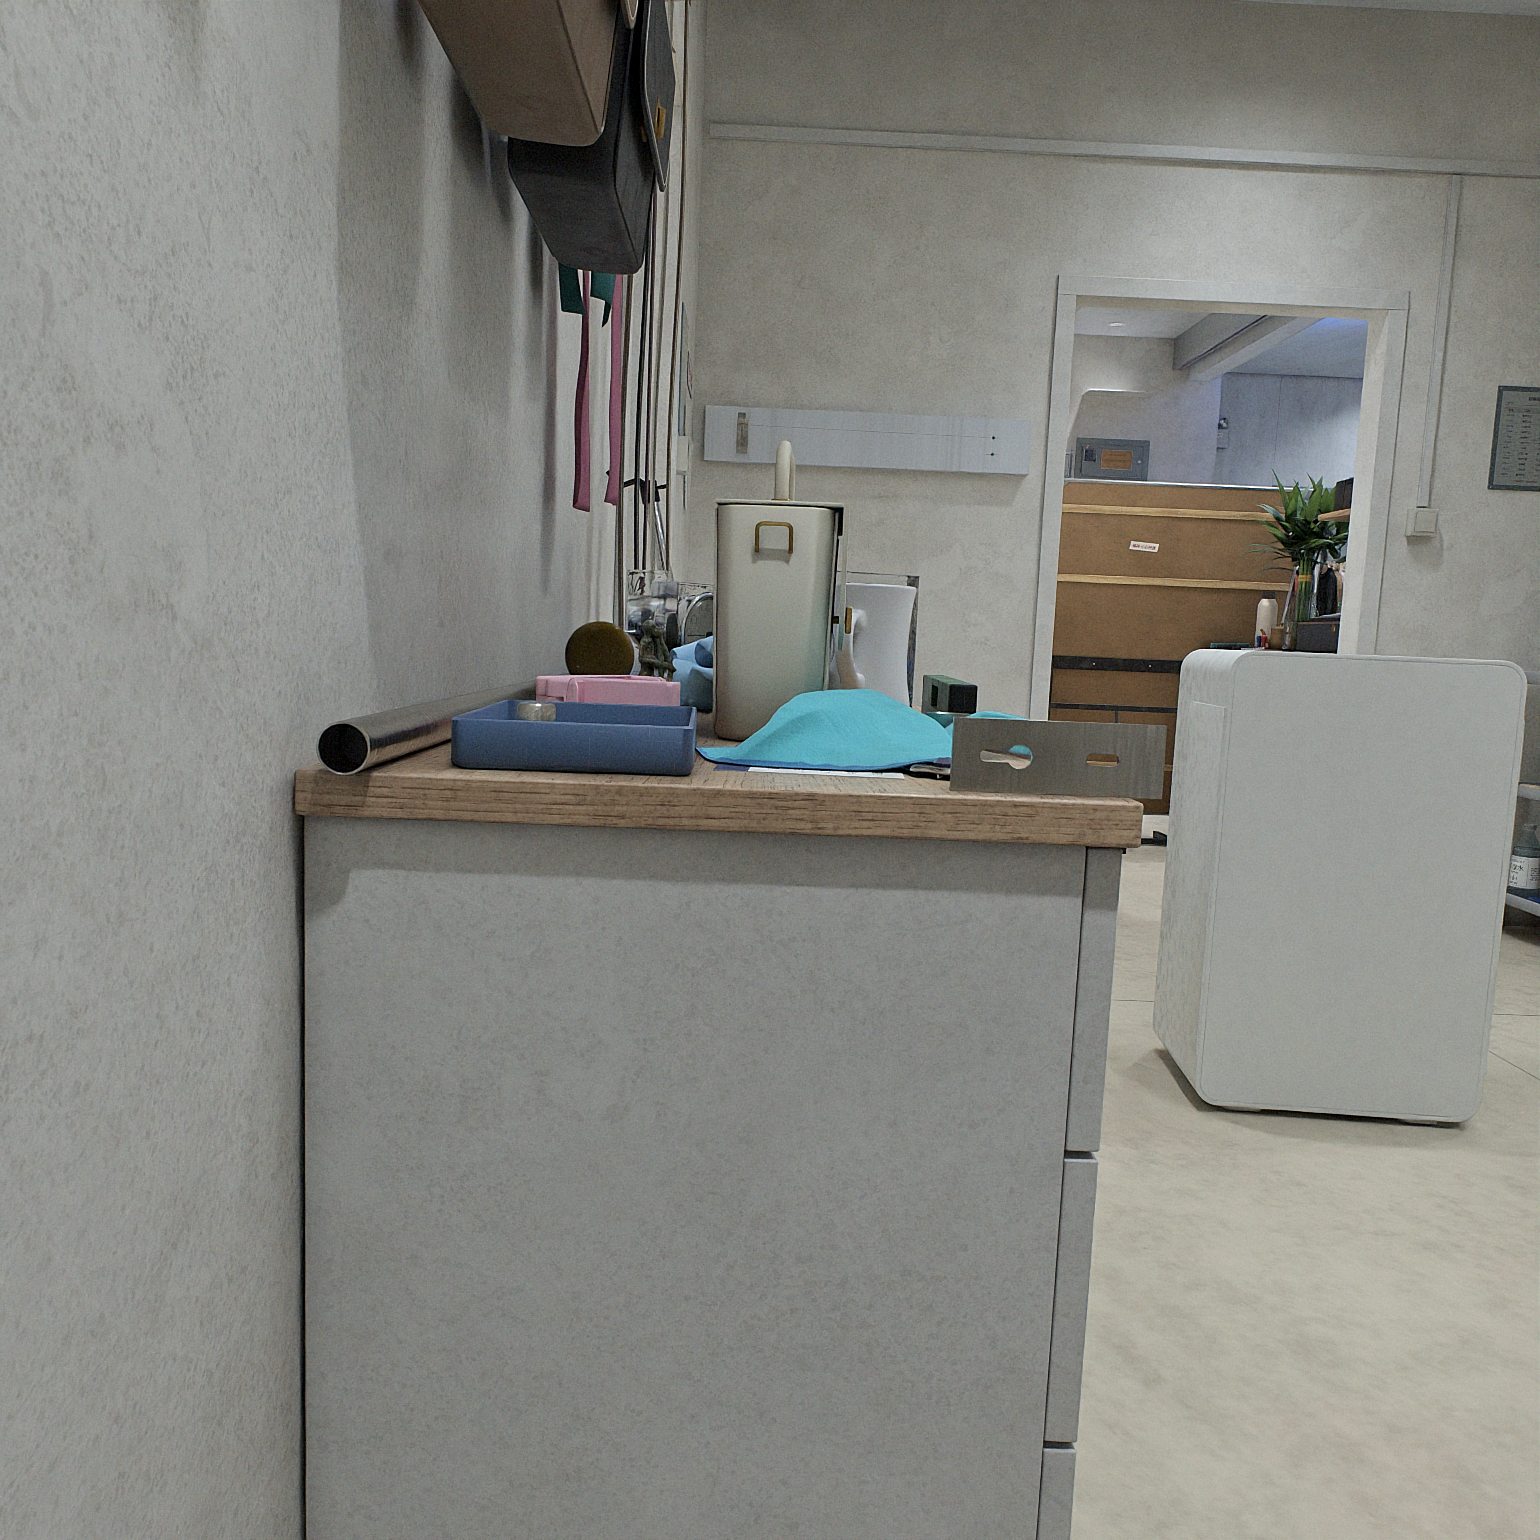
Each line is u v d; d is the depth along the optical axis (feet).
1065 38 12.617
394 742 1.991
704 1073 1.998
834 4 12.554
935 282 12.883
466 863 1.953
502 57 2.171
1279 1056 7.687
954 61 12.631
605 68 2.458
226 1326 1.753
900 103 12.672
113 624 1.366
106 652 1.353
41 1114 1.262
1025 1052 2.000
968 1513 2.094
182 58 1.473
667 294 9.743
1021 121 12.706
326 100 1.954
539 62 2.172
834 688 3.681
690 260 11.490
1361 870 7.516
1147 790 1.986
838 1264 2.039
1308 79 12.690
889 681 3.665
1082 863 1.965
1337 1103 7.687
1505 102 12.738
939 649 13.329
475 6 1.996
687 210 10.780
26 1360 1.253
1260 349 23.428
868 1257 2.038
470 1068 1.993
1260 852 7.559
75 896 1.310
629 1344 2.051
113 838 1.384
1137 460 26.527
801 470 13.092
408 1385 2.055
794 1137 2.012
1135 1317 5.352
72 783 1.295
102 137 1.304
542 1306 2.041
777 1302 2.045
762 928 1.971
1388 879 7.508
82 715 1.310
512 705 2.528
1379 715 7.406
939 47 12.613
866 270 12.861
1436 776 7.416
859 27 12.582
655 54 2.892
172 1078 1.553
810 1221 2.029
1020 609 13.289
